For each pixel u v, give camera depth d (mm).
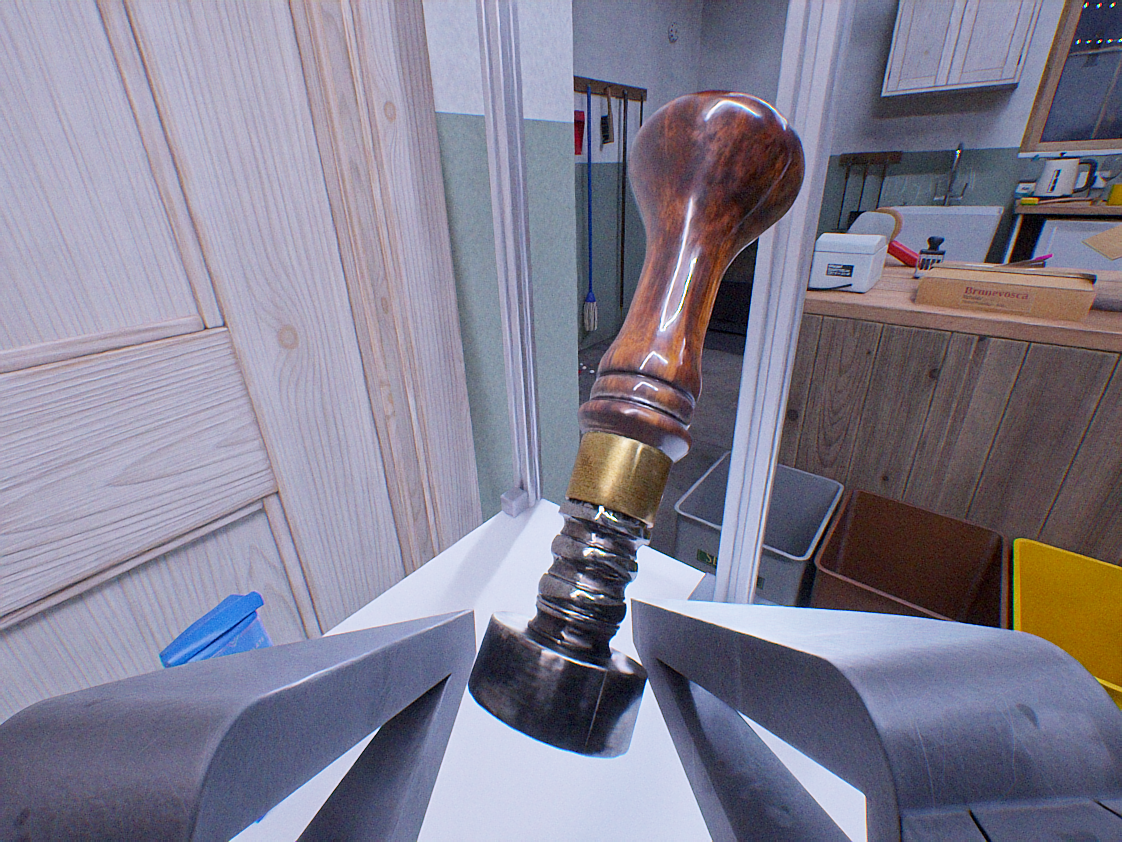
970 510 1079
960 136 3027
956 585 1122
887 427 1127
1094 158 2724
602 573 96
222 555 462
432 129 434
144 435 384
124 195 352
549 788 253
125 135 346
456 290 513
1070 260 2511
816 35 197
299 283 446
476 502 593
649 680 100
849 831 233
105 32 327
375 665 64
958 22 2670
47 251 330
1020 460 995
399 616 356
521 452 453
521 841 233
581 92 2885
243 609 219
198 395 406
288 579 515
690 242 114
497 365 586
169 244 378
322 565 532
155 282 377
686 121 113
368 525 566
